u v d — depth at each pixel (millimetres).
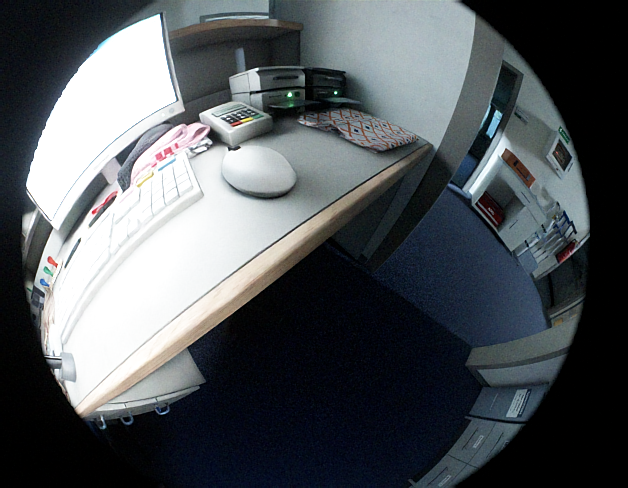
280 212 134
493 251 950
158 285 94
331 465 251
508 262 861
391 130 264
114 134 125
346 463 252
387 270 888
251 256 112
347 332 708
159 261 106
